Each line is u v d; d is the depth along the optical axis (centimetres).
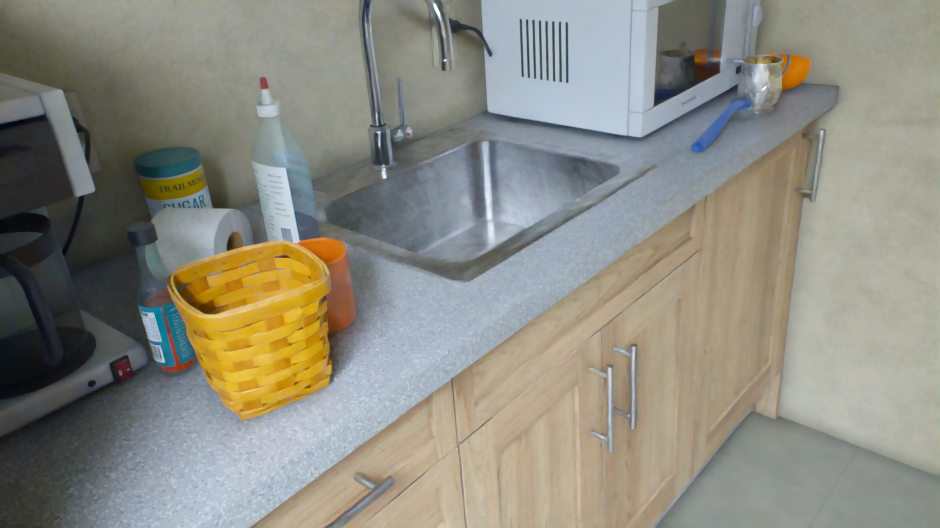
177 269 84.4
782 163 174.5
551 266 108.2
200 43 123.6
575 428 130.3
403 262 111.7
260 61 132.1
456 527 108.6
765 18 179.4
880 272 184.1
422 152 155.3
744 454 203.9
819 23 172.6
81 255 117.7
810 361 204.1
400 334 95.0
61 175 79.7
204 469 76.0
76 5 109.4
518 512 122.5
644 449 154.8
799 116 160.9
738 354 183.6
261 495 74.4
